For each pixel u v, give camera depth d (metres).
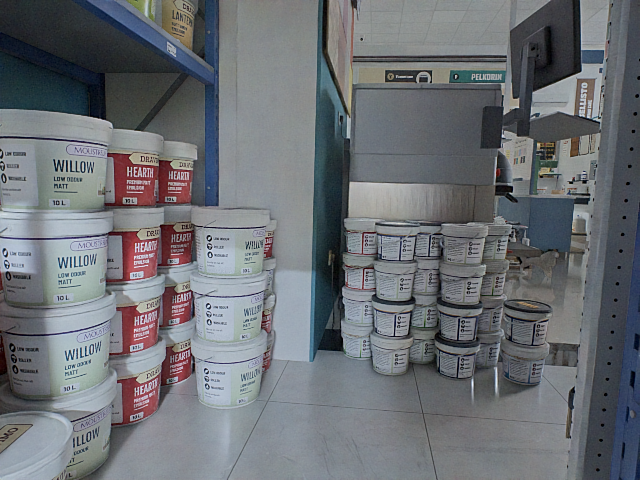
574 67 1.756
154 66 1.907
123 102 2.123
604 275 0.673
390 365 2.023
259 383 1.769
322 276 2.420
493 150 2.236
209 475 1.289
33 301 1.154
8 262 1.143
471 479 1.306
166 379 1.842
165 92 2.043
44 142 1.108
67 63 1.852
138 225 1.468
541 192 6.860
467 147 2.247
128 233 1.462
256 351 1.689
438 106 2.240
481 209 2.277
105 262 1.293
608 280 0.673
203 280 1.609
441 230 2.017
